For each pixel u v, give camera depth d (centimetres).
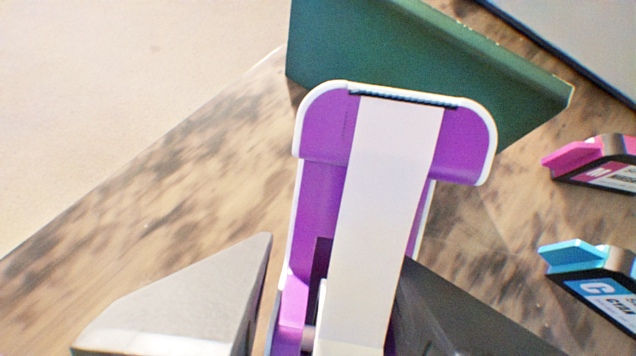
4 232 89.1
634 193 28.8
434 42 18.7
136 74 112.0
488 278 25.0
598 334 24.6
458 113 7.3
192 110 110.0
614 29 29.3
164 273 22.1
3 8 114.4
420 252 25.0
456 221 26.3
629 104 32.6
